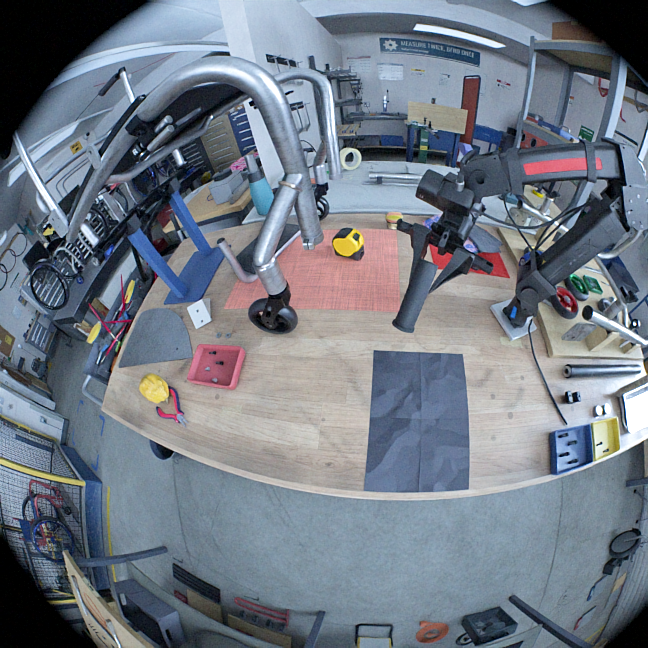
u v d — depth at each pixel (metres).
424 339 0.429
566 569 0.478
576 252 0.209
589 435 0.268
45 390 1.327
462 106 1.528
